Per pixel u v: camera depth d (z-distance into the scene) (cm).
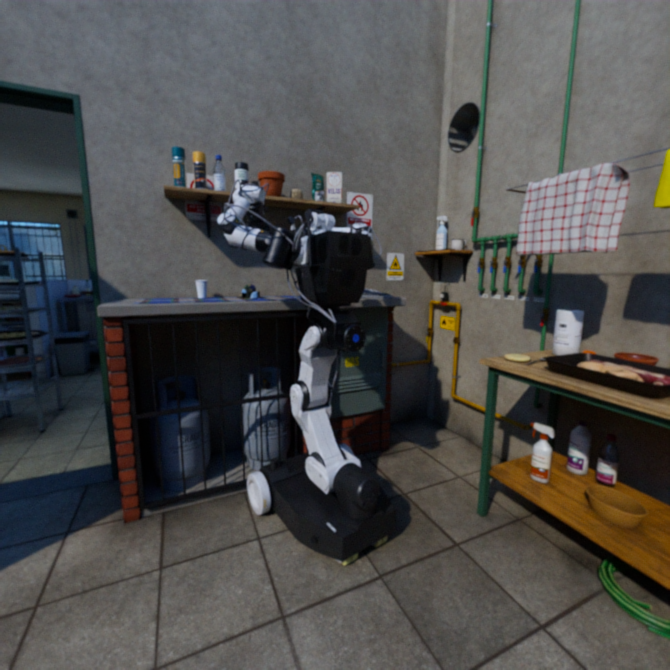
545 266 192.2
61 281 454.8
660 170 144.7
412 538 158.2
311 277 142.9
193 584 133.9
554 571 141.0
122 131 178.9
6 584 133.4
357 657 108.7
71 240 827.3
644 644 113.2
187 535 159.1
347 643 112.9
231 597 128.7
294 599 128.0
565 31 175.3
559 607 125.7
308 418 169.3
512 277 211.6
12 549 150.3
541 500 146.8
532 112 193.7
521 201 203.1
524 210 156.7
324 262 137.6
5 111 393.9
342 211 228.8
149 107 182.2
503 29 206.9
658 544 123.0
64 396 337.2
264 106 205.4
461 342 253.3
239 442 229.8
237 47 195.0
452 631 116.9
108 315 149.2
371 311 216.9
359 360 218.6
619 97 156.2
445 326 267.3
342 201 234.7
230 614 122.2
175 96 186.2
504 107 209.5
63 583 134.0
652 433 152.6
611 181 127.1
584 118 169.8
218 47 191.1
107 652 109.7
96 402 322.1
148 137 183.9
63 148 509.5
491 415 163.8
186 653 109.6
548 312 192.3
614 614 123.2
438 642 113.4
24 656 108.4
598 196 129.1
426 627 118.2
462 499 186.0
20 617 120.7
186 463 182.1
